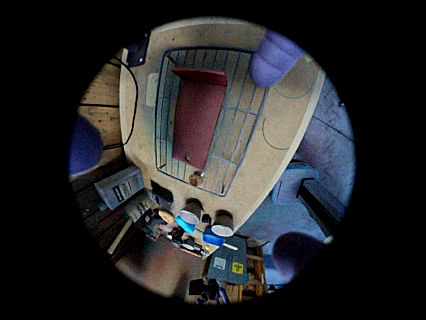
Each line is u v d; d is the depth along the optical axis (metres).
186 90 0.134
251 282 1.020
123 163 0.347
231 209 0.268
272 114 0.147
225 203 0.264
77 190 0.170
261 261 1.406
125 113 0.240
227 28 0.100
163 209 0.382
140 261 0.398
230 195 0.247
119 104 0.248
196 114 0.147
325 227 0.370
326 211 0.393
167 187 0.312
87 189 0.204
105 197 0.195
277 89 0.127
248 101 0.151
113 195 0.223
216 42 0.117
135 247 0.462
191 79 0.120
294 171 0.695
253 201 0.234
